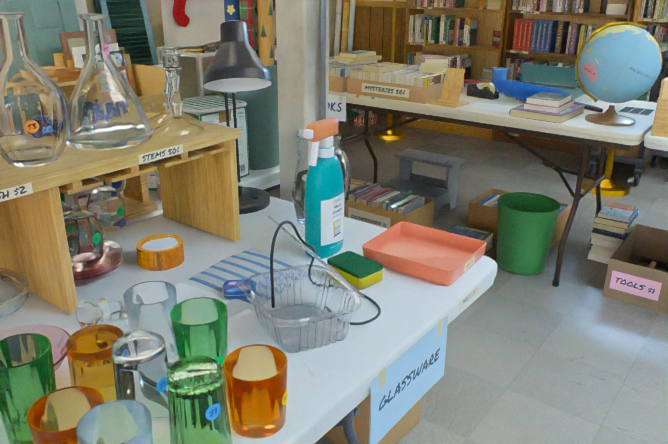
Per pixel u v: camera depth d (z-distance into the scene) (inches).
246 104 68.11
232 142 48.88
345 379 34.25
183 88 188.74
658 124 87.71
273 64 68.83
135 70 151.34
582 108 102.66
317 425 31.38
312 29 59.90
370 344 37.54
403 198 128.86
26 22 138.95
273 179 70.72
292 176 65.79
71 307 40.52
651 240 115.31
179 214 55.46
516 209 116.59
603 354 87.88
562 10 180.43
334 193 47.48
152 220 56.36
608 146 93.88
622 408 76.74
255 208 58.46
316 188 46.61
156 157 42.66
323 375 34.58
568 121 97.06
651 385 81.13
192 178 52.79
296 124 63.28
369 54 126.94
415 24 209.26
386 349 37.05
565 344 90.27
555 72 111.46
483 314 98.26
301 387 33.55
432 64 114.51
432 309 41.56
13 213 41.32
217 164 50.26
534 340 91.24
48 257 40.00
